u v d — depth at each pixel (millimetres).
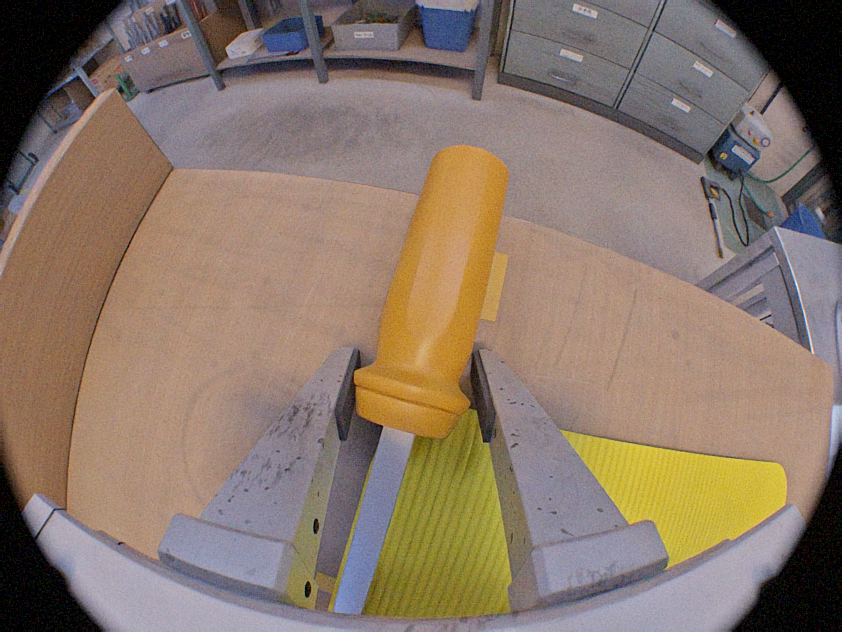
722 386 121
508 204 1140
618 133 1281
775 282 219
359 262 141
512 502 64
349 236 145
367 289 138
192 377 128
